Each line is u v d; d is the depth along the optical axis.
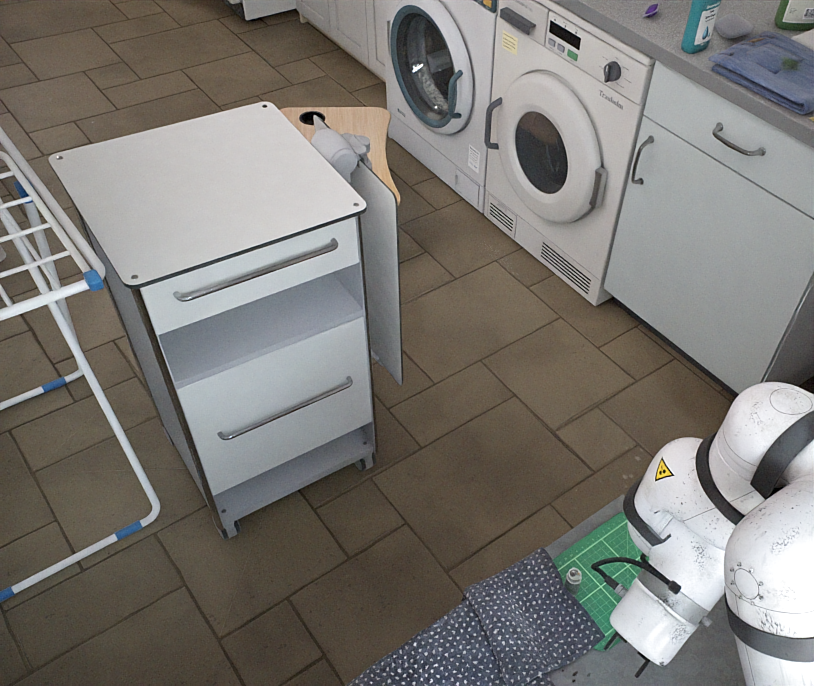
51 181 2.948
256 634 1.865
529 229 2.761
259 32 3.794
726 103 1.921
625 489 2.189
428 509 2.110
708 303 2.246
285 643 1.854
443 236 2.881
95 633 1.851
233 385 1.654
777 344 2.116
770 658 0.600
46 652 1.818
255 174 1.572
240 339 1.649
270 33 3.795
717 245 2.129
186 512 2.068
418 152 3.133
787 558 0.572
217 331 1.661
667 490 0.782
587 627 1.005
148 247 1.410
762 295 2.083
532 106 2.390
